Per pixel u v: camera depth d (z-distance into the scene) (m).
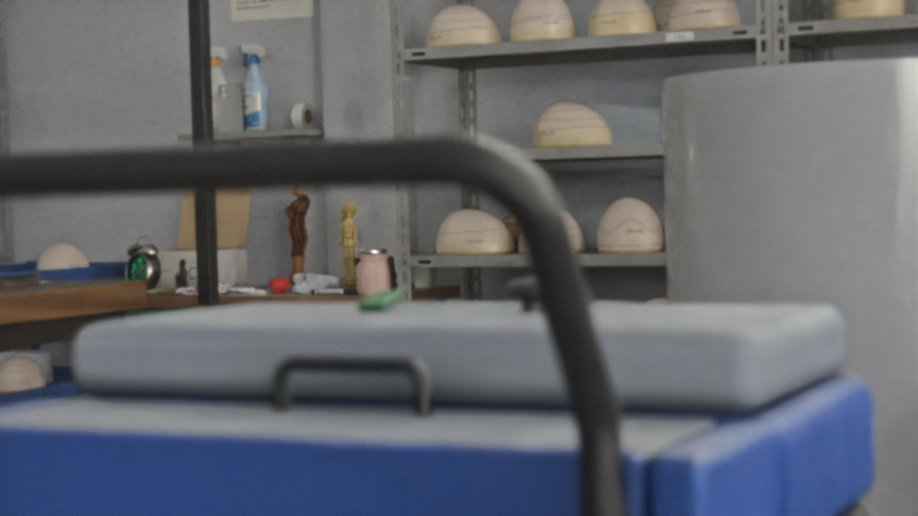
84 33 5.703
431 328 1.110
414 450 0.936
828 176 2.406
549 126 4.459
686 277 2.599
